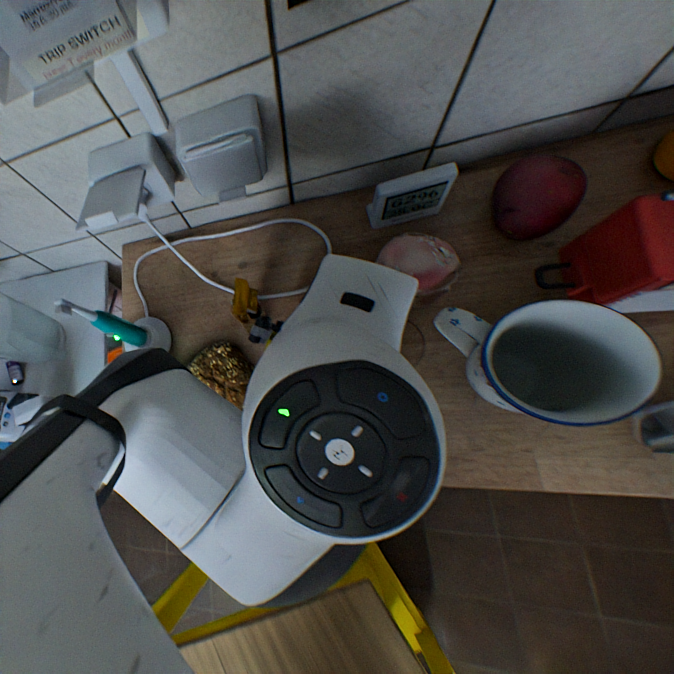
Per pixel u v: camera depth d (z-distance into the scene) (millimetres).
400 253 412
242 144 365
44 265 762
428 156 457
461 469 407
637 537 865
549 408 348
